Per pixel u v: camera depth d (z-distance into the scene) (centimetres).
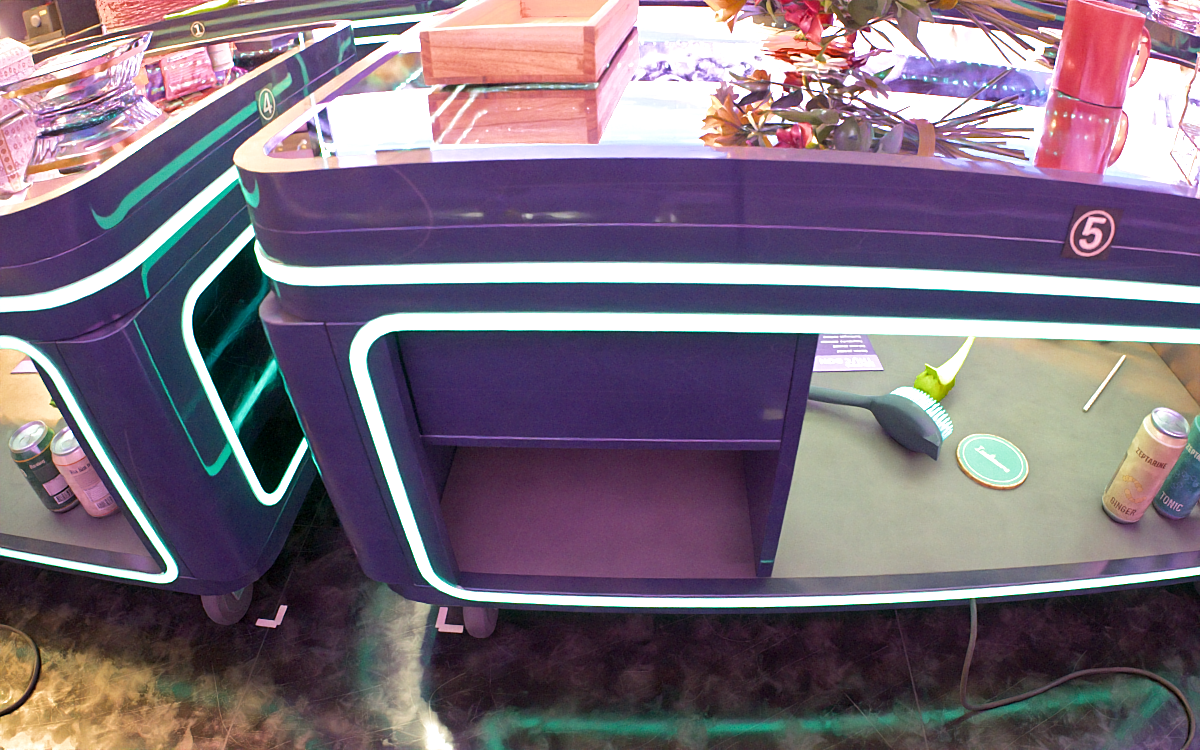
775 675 77.5
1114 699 70.5
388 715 73.0
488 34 53.5
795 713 73.5
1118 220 41.5
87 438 54.6
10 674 70.7
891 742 69.8
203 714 70.8
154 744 66.8
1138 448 67.4
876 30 65.7
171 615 81.5
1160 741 65.1
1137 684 71.6
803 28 55.1
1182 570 66.7
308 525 95.3
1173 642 75.5
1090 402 89.2
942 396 91.2
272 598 85.0
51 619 78.6
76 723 67.1
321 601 85.1
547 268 45.6
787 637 81.6
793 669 78.1
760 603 68.3
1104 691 71.6
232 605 78.9
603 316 47.8
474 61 55.1
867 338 102.3
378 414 53.9
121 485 58.4
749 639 81.6
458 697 75.4
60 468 67.5
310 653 78.9
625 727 72.8
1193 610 78.9
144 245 51.1
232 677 75.2
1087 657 75.7
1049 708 70.9
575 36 53.0
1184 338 47.0
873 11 57.1
